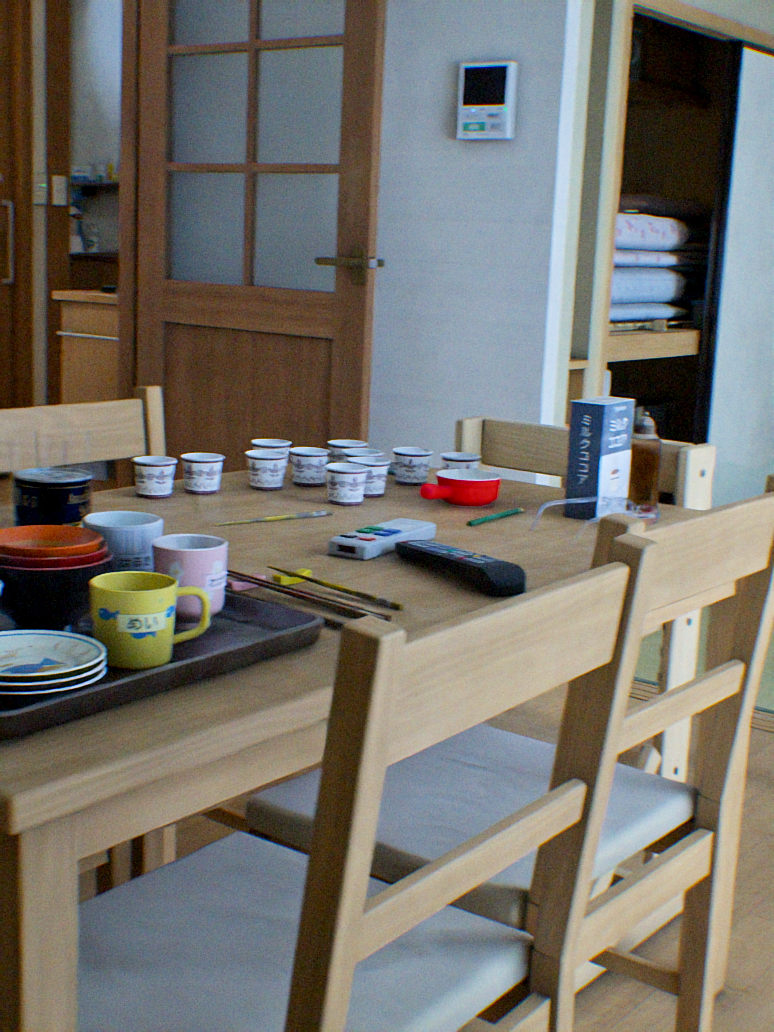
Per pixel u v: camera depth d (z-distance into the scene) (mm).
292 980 1042
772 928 2474
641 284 5454
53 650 1219
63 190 6441
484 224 3796
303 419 4108
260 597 1514
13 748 1081
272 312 4117
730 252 5553
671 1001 2219
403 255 3969
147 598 1247
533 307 3739
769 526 1699
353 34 3804
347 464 2154
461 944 1412
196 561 1373
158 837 1882
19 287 6362
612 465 2092
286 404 4143
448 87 3809
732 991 2257
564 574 1735
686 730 2404
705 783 1822
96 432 2285
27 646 1222
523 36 3652
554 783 1473
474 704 1110
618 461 2109
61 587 1318
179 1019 1255
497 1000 1452
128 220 4518
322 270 3998
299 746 1325
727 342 5660
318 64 3914
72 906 1098
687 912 1863
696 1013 1874
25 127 6229
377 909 1075
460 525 2006
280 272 4100
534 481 3807
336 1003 1038
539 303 3726
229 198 4191
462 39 3763
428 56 3834
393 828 1682
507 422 2513
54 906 1083
